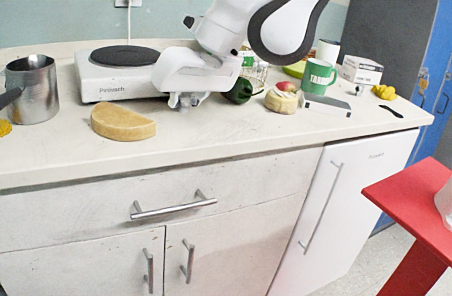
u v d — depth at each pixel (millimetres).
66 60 869
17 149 453
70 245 551
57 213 503
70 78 746
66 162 452
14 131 496
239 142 600
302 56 468
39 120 527
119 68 676
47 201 482
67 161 455
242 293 976
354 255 1330
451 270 1528
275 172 729
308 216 911
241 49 1074
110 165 490
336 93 977
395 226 1862
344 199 974
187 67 562
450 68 1236
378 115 877
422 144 1441
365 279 1455
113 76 632
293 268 1058
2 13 716
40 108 520
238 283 924
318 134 704
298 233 935
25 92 489
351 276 1468
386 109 942
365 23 1277
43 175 436
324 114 796
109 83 626
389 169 1048
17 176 413
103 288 655
